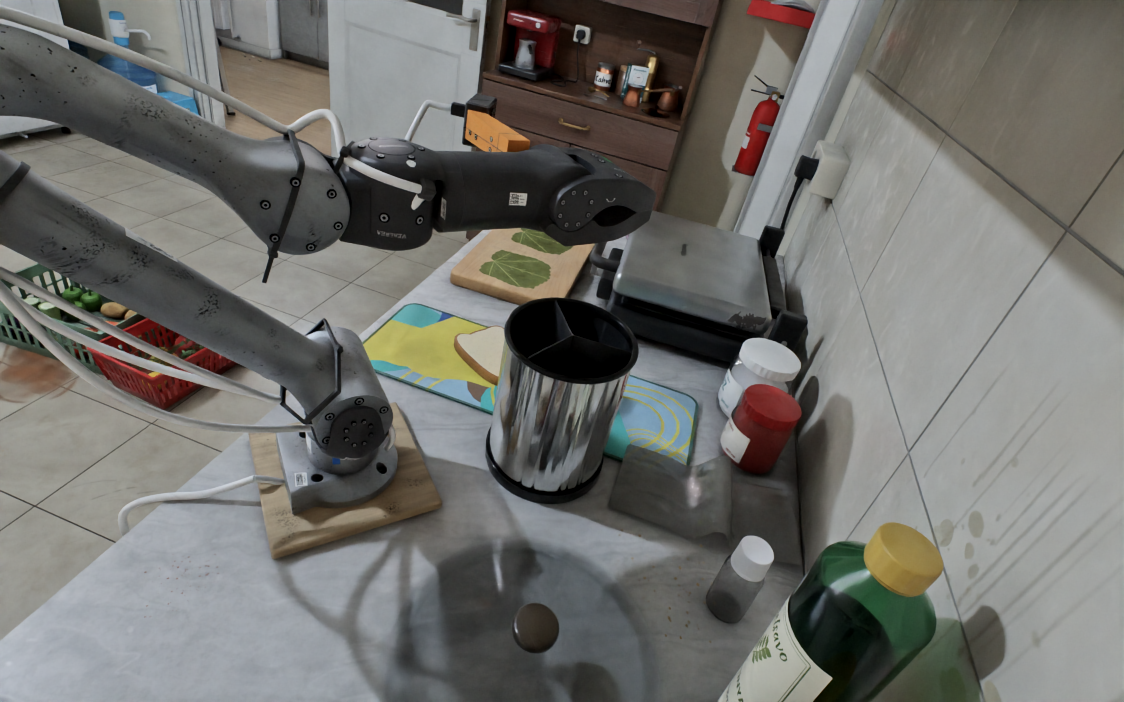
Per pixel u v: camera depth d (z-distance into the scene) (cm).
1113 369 30.0
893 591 31.0
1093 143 37.4
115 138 33.9
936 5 80.6
